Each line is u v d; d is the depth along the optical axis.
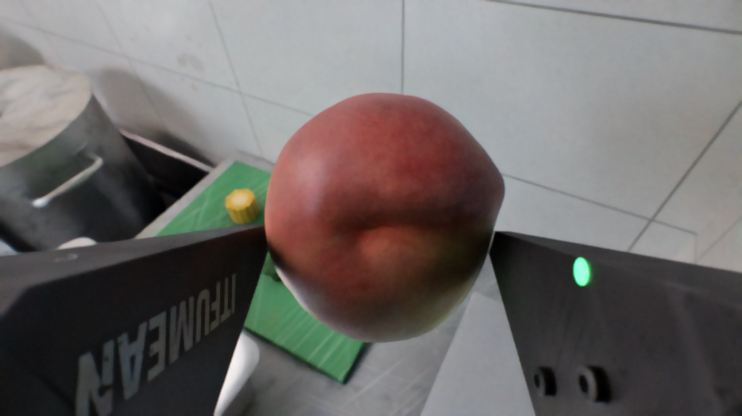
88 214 0.688
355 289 0.105
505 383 0.370
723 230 0.357
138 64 0.765
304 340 0.488
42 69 0.746
